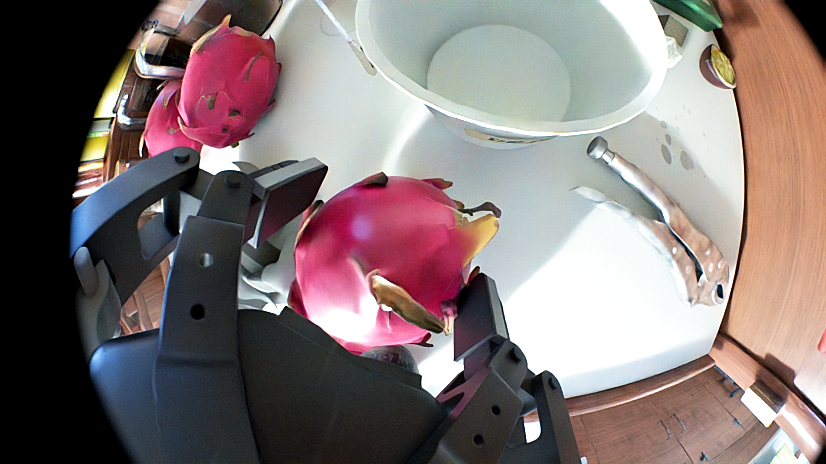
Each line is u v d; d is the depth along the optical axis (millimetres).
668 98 133
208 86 60
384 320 85
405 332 94
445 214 92
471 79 135
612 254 168
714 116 132
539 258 169
